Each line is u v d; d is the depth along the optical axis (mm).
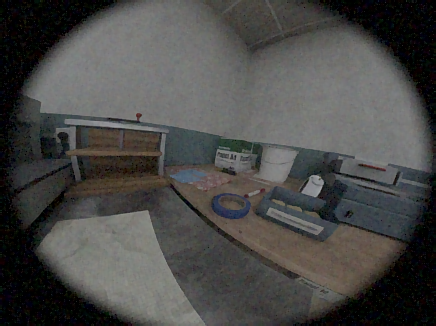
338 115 447
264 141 921
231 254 115
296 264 82
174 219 186
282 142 800
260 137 948
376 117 251
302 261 84
